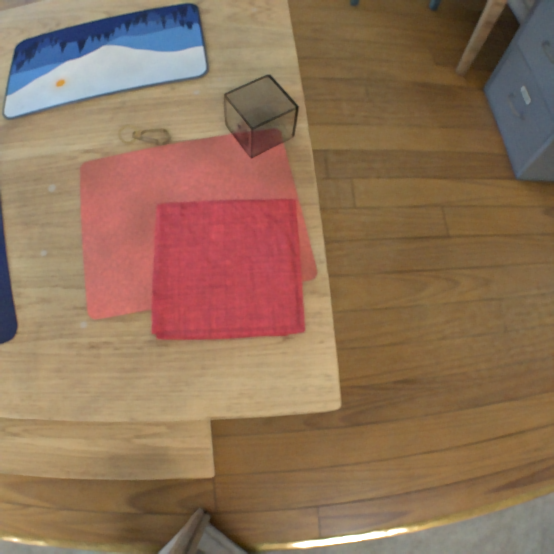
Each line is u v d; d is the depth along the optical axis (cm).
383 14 187.0
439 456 127.1
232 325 60.7
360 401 132.2
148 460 83.2
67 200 66.2
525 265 148.6
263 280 62.5
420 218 152.4
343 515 120.9
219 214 65.3
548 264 149.2
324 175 156.1
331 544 117.7
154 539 116.3
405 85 172.1
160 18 79.3
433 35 184.3
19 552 110.9
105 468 82.1
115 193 66.5
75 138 69.9
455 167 160.2
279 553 116.6
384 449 127.7
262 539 117.9
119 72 74.3
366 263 146.3
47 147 69.3
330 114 164.9
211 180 67.7
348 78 171.5
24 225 64.7
